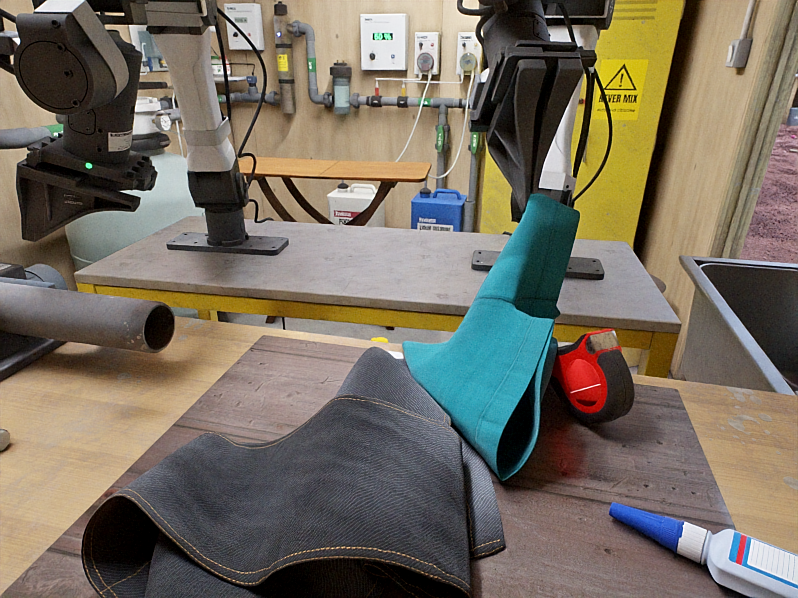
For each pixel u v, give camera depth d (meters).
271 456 0.398
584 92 2.516
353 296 0.734
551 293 0.471
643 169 2.592
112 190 0.516
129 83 0.488
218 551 0.319
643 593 0.314
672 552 0.341
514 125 0.470
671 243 2.392
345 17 3.044
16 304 0.510
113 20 0.455
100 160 0.504
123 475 0.399
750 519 0.368
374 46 2.990
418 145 3.242
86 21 0.414
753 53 1.720
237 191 0.850
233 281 0.778
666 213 2.532
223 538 0.329
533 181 0.457
